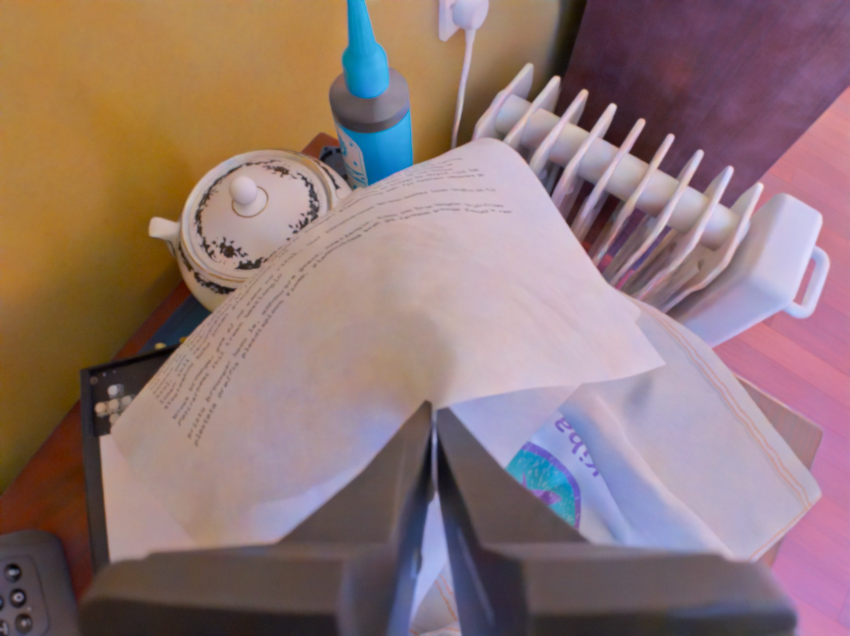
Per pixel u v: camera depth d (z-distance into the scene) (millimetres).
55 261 259
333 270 177
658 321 313
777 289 494
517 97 603
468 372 116
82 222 262
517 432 230
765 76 637
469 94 656
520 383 126
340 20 355
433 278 159
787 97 640
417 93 528
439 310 139
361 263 173
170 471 175
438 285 154
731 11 596
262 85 326
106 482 249
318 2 325
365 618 57
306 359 155
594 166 576
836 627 902
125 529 241
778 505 270
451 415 112
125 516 243
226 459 163
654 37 691
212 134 313
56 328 284
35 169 221
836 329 1136
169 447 179
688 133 791
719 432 286
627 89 794
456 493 86
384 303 149
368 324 146
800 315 521
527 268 212
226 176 263
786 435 288
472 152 285
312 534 70
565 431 267
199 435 173
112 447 256
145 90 252
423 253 175
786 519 268
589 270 258
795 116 654
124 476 250
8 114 196
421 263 168
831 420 1057
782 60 605
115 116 245
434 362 122
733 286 526
